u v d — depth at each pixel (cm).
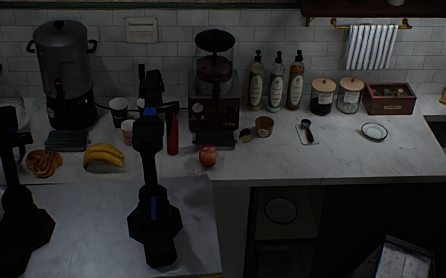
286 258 286.8
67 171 224.4
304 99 272.3
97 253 187.7
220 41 228.2
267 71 265.5
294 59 262.6
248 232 257.4
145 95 182.0
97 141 240.2
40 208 203.1
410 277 208.9
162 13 243.7
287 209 269.4
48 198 207.3
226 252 257.3
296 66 255.6
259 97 257.8
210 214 204.1
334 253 263.3
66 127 241.7
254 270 288.7
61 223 197.7
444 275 278.4
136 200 208.2
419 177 231.4
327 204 242.0
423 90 279.0
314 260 263.9
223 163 232.1
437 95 279.9
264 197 277.1
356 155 239.7
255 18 248.5
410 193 241.8
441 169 234.6
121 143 239.8
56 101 234.7
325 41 258.1
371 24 254.6
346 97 258.3
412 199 245.0
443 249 267.6
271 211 267.9
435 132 272.2
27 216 188.5
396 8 230.8
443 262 272.1
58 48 218.6
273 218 263.1
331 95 255.7
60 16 241.0
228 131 246.3
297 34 254.8
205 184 216.6
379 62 258.3
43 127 246.5
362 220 251.1
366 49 253.7
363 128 252.9
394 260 215.1
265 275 286.2
